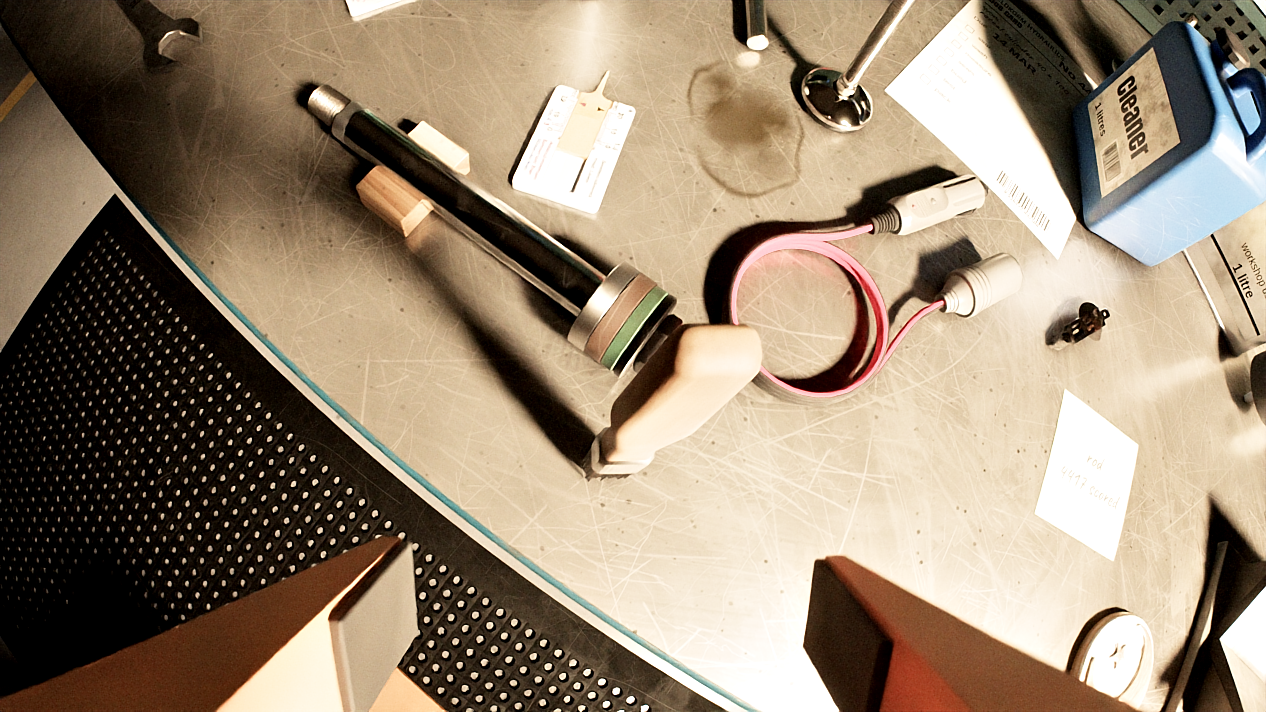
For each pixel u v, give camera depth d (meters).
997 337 0.329
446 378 0.272
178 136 0.278
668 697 1.064
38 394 0.960
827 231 0.326
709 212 0.317
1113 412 0.333
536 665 1.039
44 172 1.094
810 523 0.282
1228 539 0.330
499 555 1.093
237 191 0.277
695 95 0.337
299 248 0.275
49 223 1.068
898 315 0.320
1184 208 0.304
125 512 0.952
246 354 1.098
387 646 0.087
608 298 0.253
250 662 0.054
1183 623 0.303
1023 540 0.298
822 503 0.285
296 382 1.108
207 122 0.283
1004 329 0.332
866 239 0.330
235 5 0.307
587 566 0.260
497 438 0.268
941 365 0.317
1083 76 0.427
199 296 1.109
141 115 0.277
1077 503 0.310
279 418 1.074
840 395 0.287
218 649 0.054
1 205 1.043
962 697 0.055
